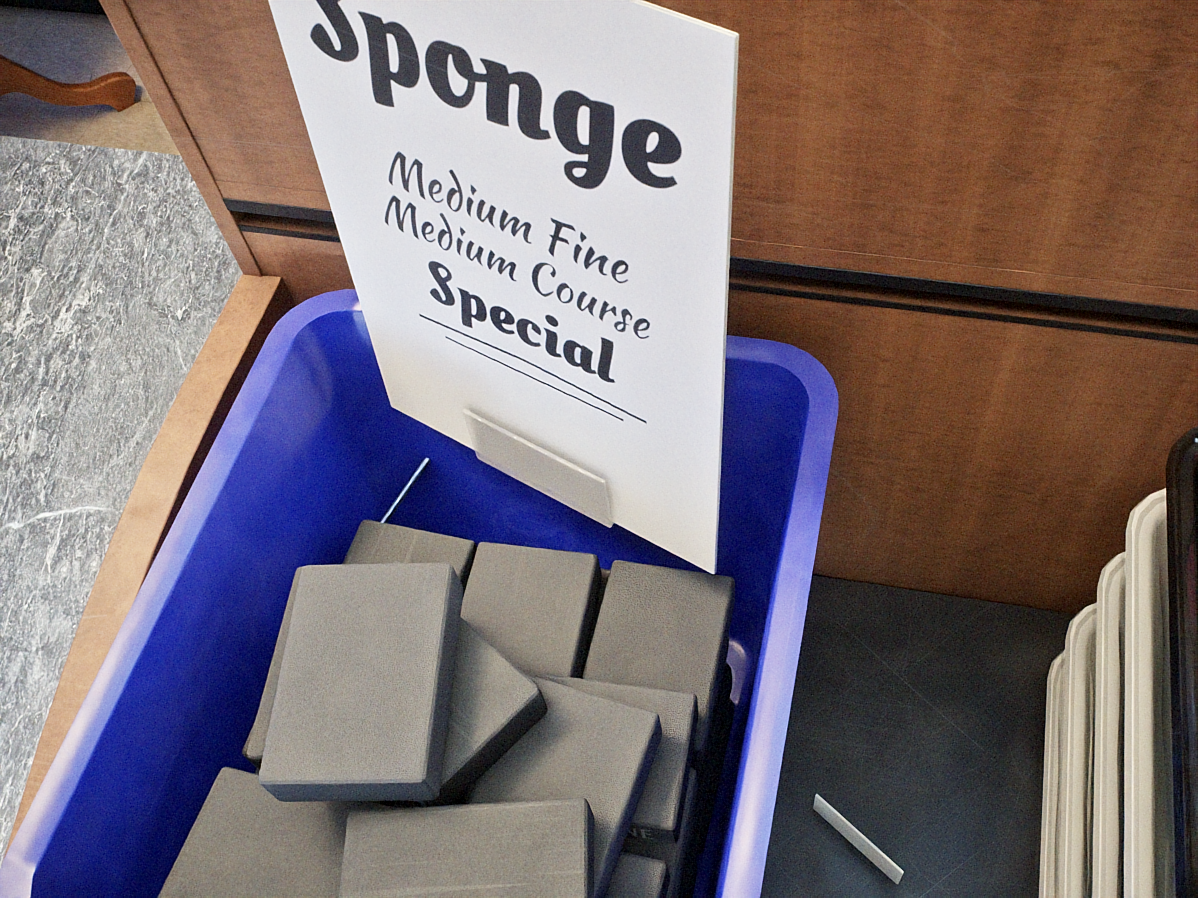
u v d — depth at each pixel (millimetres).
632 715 499
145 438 1177
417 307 539
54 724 528
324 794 447
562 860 441
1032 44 429
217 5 485
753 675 674
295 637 468
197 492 529
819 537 758
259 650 574
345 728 446
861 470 684
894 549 753
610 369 488
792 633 480
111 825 479
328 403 614
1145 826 465
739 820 439
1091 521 683
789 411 574
